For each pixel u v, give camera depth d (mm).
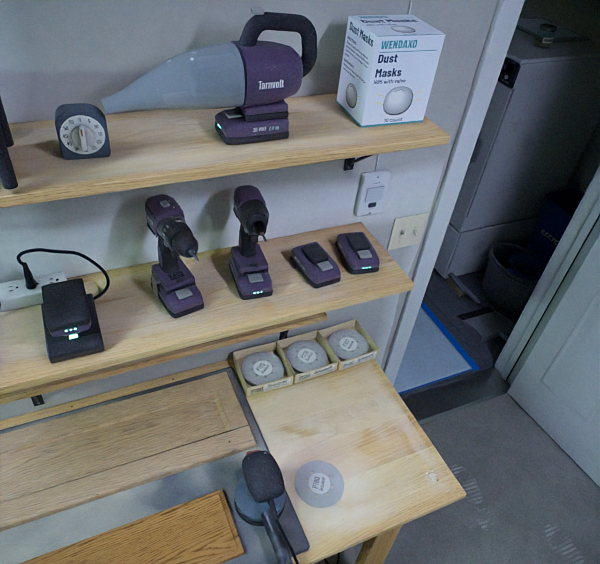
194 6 929
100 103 971
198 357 1544
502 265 3271
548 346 2347
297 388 1539
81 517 1213
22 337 1046
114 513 1226
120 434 1357
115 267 1219
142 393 1476
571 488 2299
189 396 1460
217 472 1322
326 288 1230
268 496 1144
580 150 2980
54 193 793
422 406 2550
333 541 1224
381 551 1647
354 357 1618
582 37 2717
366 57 970
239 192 1104
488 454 2389
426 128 1058
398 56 962
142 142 918
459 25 1172
